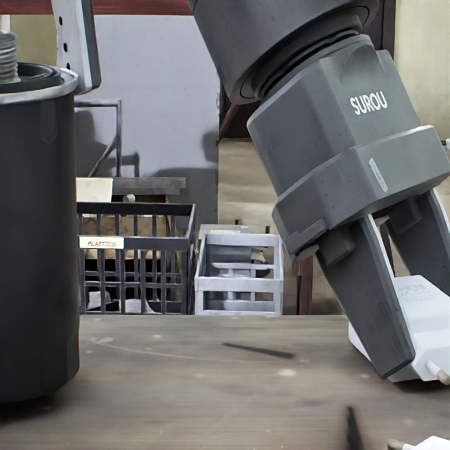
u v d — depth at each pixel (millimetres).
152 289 3282
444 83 5274
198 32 3719
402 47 5212
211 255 3142
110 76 3723
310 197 512
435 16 5192
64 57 503
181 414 501
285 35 527
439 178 581
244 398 520
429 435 492
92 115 3748
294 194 516
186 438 480
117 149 3581
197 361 556
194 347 572
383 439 487
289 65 544
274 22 528
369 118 542
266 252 3678
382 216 585
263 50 531
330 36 546
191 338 583
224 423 495
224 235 3079
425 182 560
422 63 5240
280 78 550
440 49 5233
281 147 536
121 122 3569
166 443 475
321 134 523
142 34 3701
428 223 584
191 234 2871
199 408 508
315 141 525
